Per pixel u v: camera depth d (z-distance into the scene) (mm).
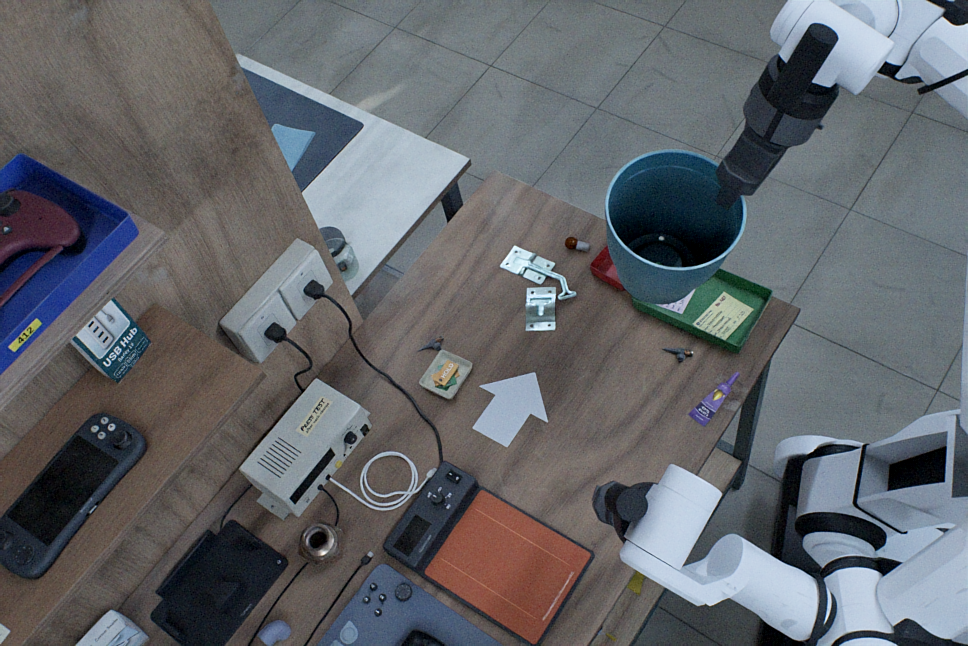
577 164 2785
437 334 1649
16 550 1047
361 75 3112
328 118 1959
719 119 2798
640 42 3010
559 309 1641
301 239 1436
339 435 1491
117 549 1405
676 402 1518
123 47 1028
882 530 1528
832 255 2499
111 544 1066
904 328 2360
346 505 1506
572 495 1461
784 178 2652
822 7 1023
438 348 1623
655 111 2849
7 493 1117
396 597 1411
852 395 2287
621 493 1014
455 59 3089
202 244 1265
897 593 1031
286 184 1351
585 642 1344
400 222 1792
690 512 1012
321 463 1482
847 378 2312
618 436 1501
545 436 1519
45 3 933
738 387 1516
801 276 2479
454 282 1702
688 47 2969
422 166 1857
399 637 1382
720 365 1541
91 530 1076
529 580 1392
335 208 1833
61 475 1091
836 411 2271
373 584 1422
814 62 1003
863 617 1041
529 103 2941
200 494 1516
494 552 1421
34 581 1053
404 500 1492
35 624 1027
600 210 2685
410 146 1890
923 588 1004
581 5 3138
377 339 1661
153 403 1153
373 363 1637
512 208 1771
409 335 1656
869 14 1087
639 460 1475
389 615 1401
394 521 1480
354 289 1725
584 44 3040
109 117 1054
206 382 1158
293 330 1525
